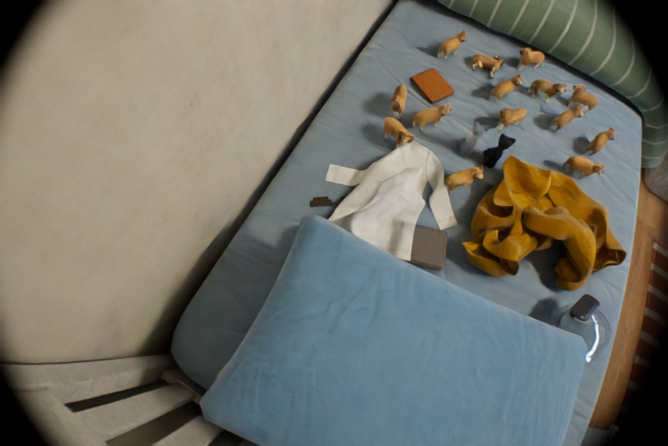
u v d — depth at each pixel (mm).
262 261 734
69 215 356
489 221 704
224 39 461
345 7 794
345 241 535
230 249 749
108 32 293
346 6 796
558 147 856
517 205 737
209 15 408
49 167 304
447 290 498
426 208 786
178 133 474
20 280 321
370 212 746
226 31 455
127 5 295
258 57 566
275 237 755
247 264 731
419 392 426
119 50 316
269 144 791
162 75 390
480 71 947
